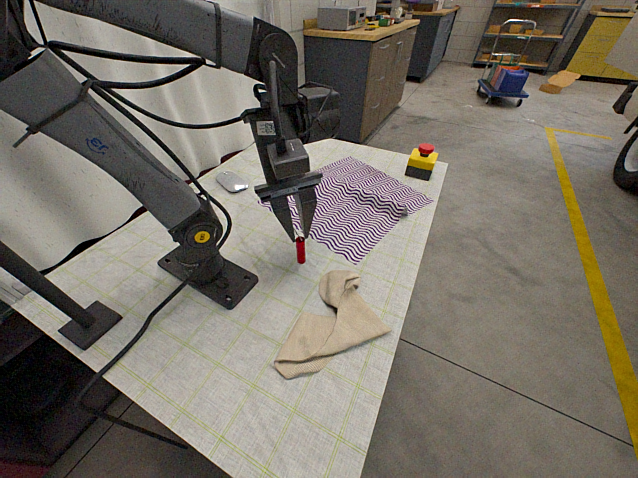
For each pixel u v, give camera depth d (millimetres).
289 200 636
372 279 467
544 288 1373
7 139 386
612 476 843
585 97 3836
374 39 1873
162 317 410
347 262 495
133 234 547
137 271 476
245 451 293
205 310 420
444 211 1842
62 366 972
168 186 315
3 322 693
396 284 459
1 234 413
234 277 455
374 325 384
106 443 894
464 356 1115
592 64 4339
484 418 955
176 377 347
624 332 1199
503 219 1783
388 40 2172
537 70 5104
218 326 400
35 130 223
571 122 3104
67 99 225
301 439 301
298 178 375
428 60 4101
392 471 848
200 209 358
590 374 1067
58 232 485
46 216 463
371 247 523
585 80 4534
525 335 1185
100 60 451
